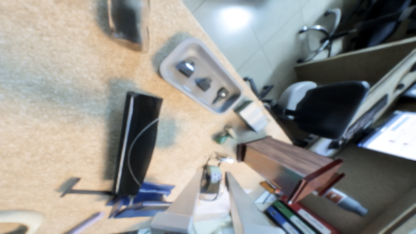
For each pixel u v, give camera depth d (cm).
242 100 26.2
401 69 61.6
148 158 17.6
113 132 18.5
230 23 82.0
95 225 26.3
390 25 84.9
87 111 15.9
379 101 67.4
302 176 19.2
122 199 22.7
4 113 13.0
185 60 17.6
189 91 19.8
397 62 79.8
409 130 69.5
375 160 82.1
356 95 41.5
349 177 84.8
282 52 112.0
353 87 41.9
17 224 19.3
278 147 29.1
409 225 46.9
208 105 22.6
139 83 16.8
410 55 63.1
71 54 12.9
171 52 15.0
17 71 12.0
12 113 13.2
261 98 112.6
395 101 88.6
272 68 116.5
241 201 9.9
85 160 18.8
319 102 52.3
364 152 88.0
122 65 15.1
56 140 16.0
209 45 18.1
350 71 100.8
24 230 19.7
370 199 73.3
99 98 15.7
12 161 15.2
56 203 20.3
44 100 13.8
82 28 12.4
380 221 59.0
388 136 73.2
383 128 76.6
